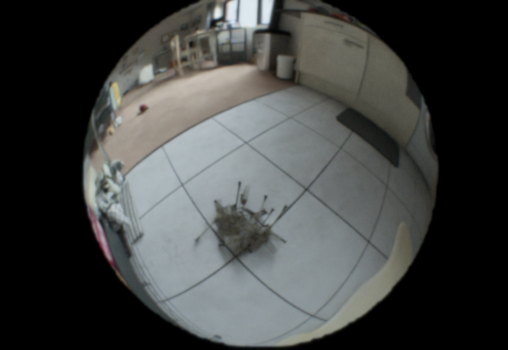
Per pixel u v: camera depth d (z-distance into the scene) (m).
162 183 0.510
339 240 0.389
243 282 0.317
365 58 0.567
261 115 0.808
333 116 0.858
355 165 0.592
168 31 1.747
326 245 0.384
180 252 0.355
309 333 0.138
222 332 0.166
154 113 0.908
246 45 1.792
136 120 0.883
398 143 0.761
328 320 0.181
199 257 0.354
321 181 0.535
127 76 1.868
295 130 0.727
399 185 0.515
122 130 0.818
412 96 0.352
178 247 0.364
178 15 1.079
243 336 0.162
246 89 1.073
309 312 0.236
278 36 1.143
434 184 0.329
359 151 0.655
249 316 0.238
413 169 0.596
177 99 1.028
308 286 0.303
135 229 0.360
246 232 0.416
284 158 0.604
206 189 0.504
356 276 0.293
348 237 0.392
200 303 0.250
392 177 0.550
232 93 1.021
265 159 0.598
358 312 0.135
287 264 0.354
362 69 0.666
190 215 0.439
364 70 0.657
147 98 1.226
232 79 1.273
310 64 0.987
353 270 0.312
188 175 0.540
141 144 0.668
